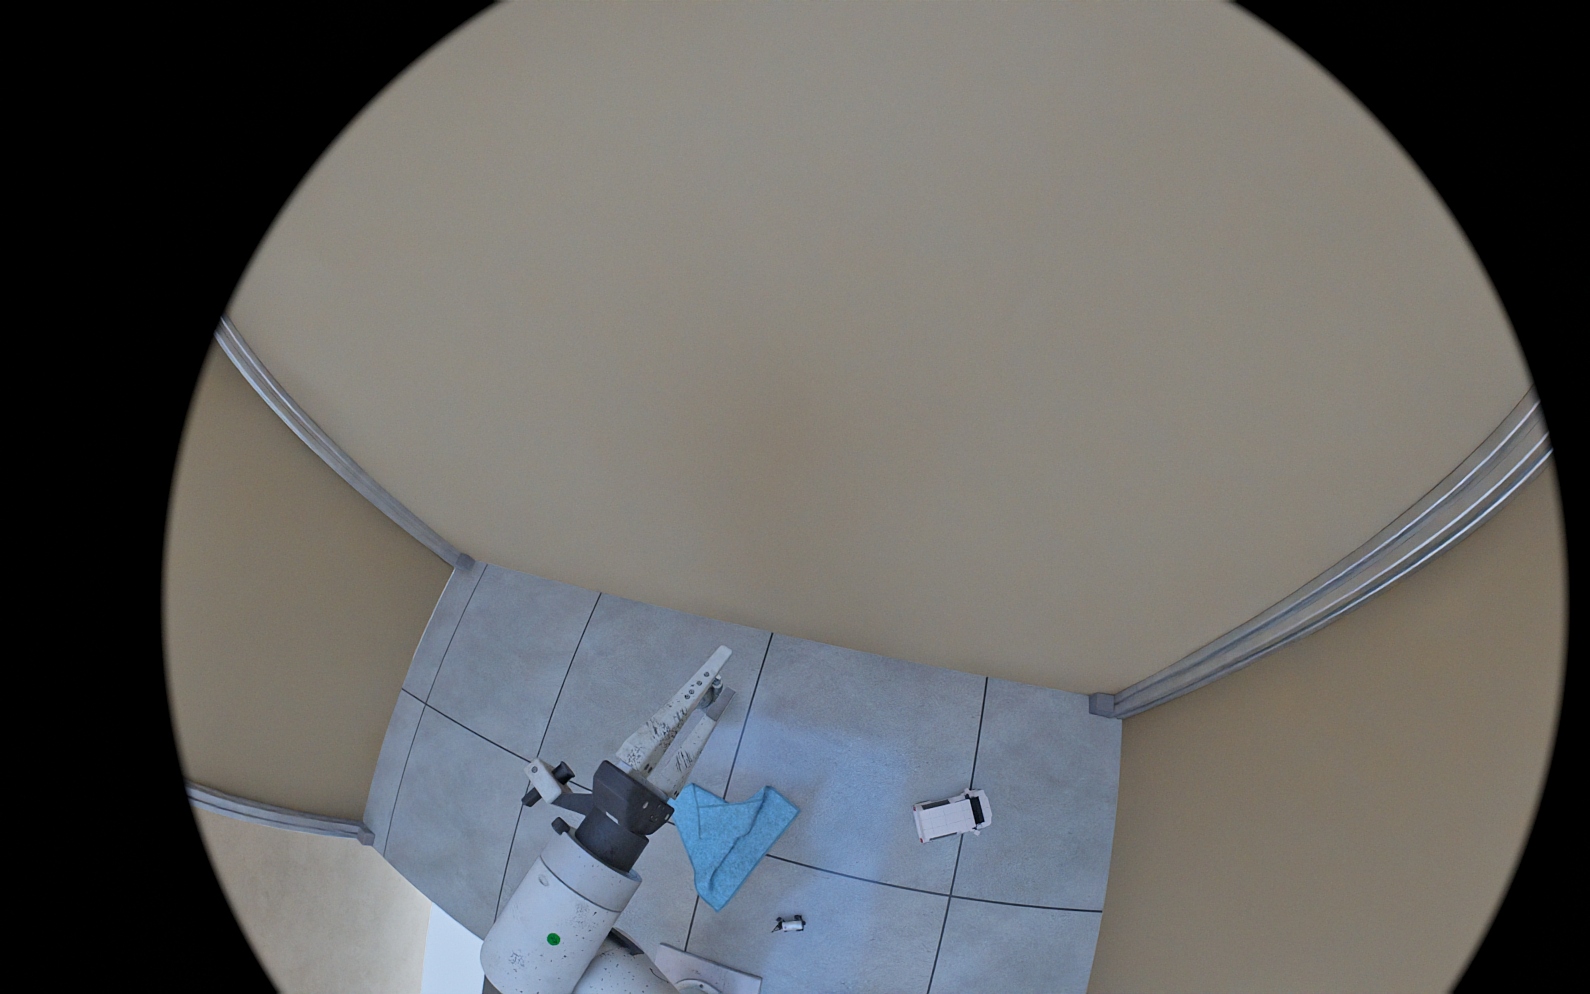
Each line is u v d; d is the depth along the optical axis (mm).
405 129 103
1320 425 215
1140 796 677
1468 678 162
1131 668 676
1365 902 203
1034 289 218
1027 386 283
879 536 505
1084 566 460
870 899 698
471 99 107
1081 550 436
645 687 867
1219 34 56
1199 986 364
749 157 174
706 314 279
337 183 111
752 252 231
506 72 99
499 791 762
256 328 221
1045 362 262
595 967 241
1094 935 646
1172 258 172
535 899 219
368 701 744
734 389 345
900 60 119
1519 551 113
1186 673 581
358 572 693
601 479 513
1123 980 518
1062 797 762
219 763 283
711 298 266
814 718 840
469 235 207
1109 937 609
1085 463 332
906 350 282
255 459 361
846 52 117
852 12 97
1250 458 267
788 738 824
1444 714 182
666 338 303
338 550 627
